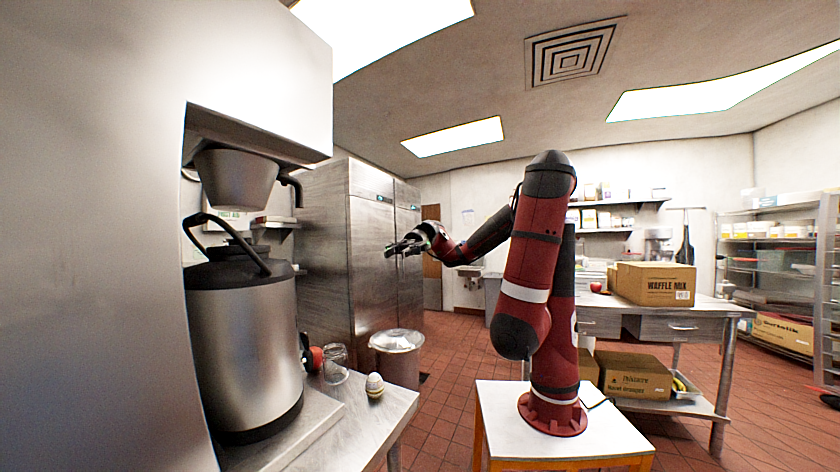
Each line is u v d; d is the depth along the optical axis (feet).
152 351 0.663
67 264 0.470
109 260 0.568
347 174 5.684
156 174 0.687
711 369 4.876
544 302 1.532
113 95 0.539
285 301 1.367
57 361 0.444
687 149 7.133
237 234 1.052
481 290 11.893
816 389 3.646
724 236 6.313
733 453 2.811
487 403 2.260
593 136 8.024
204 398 1.088
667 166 7.605
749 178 6.081
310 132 1.322
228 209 1.369
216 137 1.004
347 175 5.685
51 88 0.438
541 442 1.684
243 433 1.107
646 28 3.124
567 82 5.082
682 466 2.724
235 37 0.884
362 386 1.896
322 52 1.376
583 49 3.886
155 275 0.691
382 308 6.931
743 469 2.622
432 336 9.580
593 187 8.609
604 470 3.036
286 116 1.171
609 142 8.430
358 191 5.973
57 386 0.442
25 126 0.413
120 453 0.526
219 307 1.080
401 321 8.002
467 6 3.277
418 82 5.378
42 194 0.430
